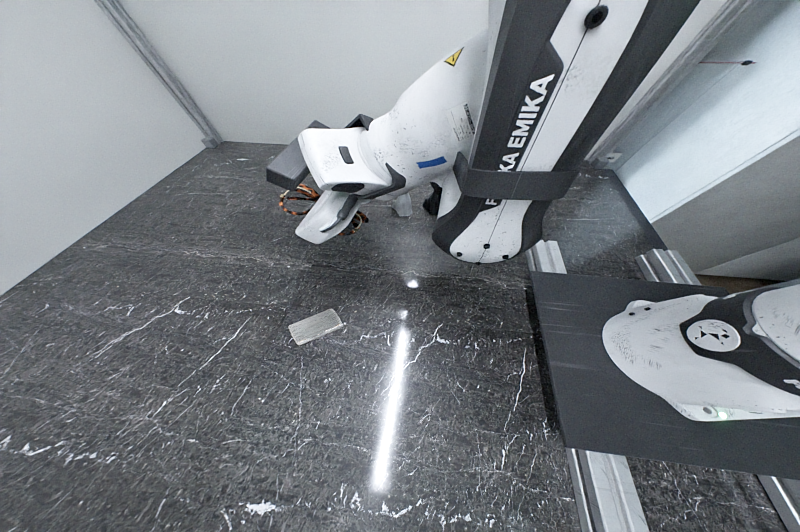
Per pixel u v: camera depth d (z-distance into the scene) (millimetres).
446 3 425
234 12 469
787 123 574
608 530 212
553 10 77
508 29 86
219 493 256
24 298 407
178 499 253
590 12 76
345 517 244
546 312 338
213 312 388
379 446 280
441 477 263
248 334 365
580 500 244
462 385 320
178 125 645
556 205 552
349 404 307
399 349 350
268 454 276
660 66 471
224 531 239
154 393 316
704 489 256
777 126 590
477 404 306
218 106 654
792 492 241
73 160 468
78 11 444
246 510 248
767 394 198
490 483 260
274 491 257
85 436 288
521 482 260
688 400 249
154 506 250
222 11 470
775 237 884
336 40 492
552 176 132
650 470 266
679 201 792
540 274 378
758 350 184
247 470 268
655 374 261
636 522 215
